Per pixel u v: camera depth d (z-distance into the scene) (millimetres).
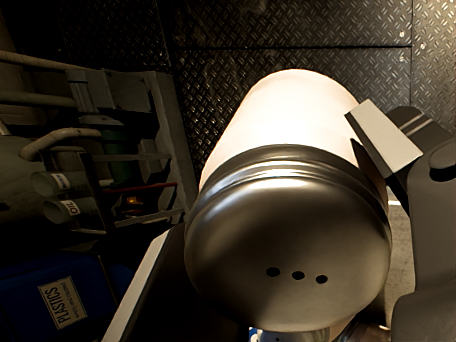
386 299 275
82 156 889
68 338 1057
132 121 1064
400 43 961
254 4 991
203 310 60
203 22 1036
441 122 1022
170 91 1115
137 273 58
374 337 252
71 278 1031
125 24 1083
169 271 58
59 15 1111
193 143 1201
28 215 941
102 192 947
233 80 1088
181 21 1047
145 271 57
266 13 994
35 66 925
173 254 61
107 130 1019
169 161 1169
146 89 1046
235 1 997
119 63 1137
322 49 1004
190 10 1030
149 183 1178
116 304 1162
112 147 1048
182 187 1200
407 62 976
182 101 1148
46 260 1048
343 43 988
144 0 1044
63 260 1053
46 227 1017
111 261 1146
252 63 1057
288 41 1013
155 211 1280
